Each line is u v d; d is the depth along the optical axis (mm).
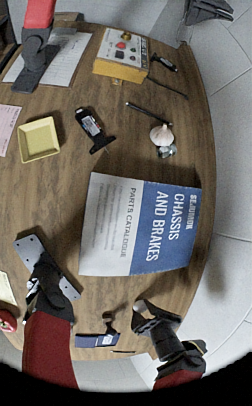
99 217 251
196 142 381
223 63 283
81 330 203
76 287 243
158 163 348
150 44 438
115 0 619
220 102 318
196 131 384
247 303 96
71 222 274
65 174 288
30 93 285
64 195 280
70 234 268
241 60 215
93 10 719
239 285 148
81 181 294
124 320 244
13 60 289
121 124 339
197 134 379
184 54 435
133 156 333
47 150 281
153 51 431
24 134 270
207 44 330
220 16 133
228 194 274
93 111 327
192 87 403
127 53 314
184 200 303
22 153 253
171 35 573
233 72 254
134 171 328
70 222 273
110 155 320
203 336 117
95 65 310
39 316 85
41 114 293
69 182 287
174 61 452
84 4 647
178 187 304
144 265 254
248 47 176
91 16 783
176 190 302
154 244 268
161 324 162
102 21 843
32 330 57
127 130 341
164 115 379
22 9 535
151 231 271
